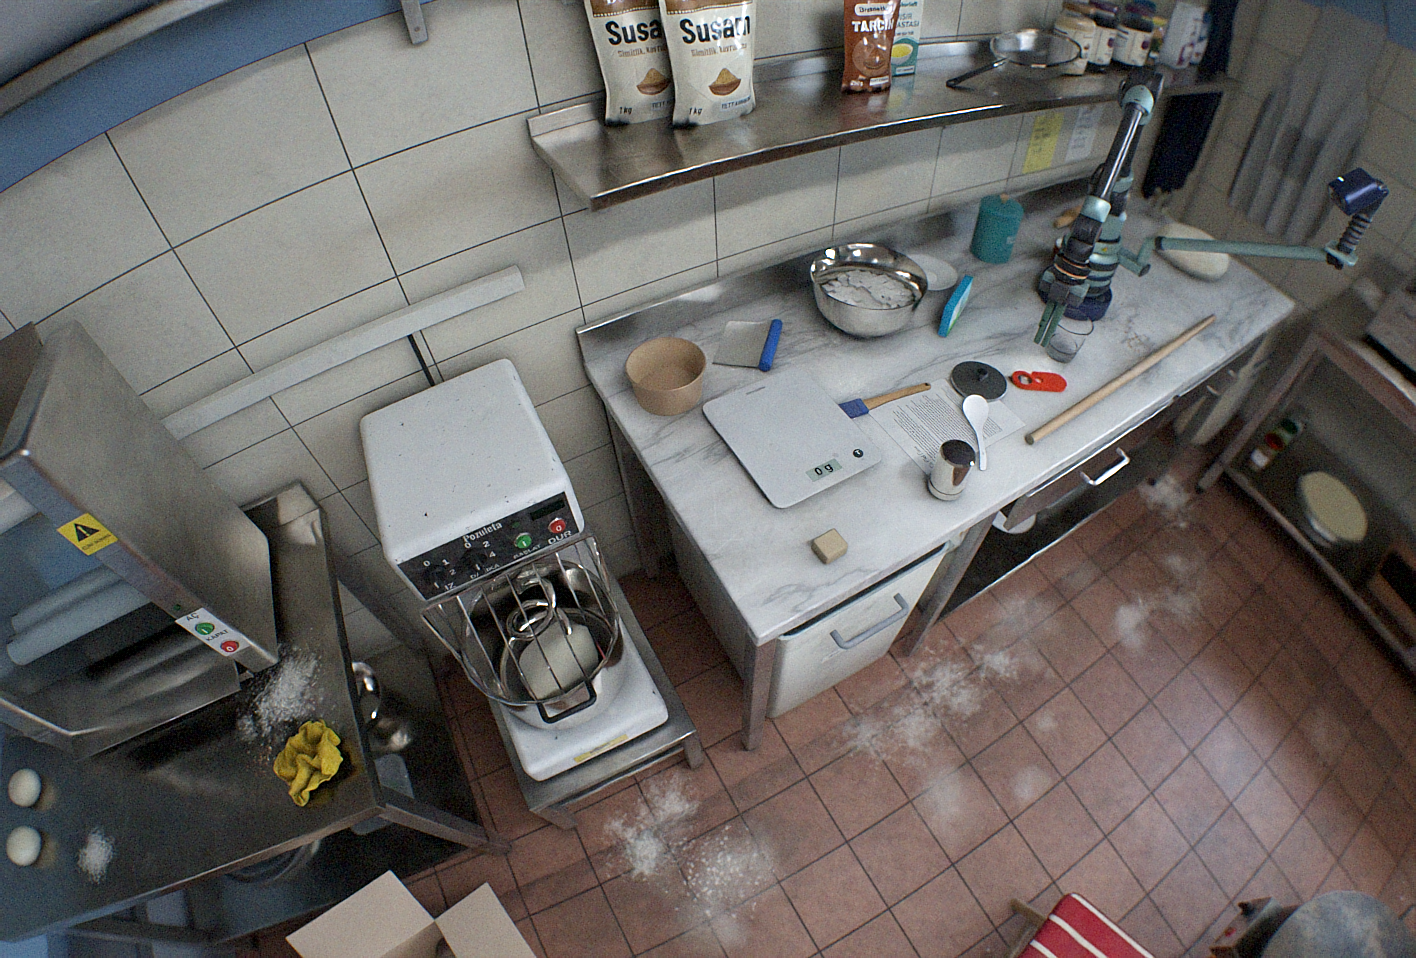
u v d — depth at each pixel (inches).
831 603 36.48
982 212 53.01
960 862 53.73
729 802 59.84
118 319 29.58
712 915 52.97
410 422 41.08
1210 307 51.14
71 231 24.85
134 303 29.60
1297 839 47.74
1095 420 42.82
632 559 75.45
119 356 30.99
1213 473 73.92
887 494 40.06
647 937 51.96
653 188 30.49
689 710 66.30
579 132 34.94
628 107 34.12
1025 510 45.56
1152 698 61.18
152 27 15.48
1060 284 38.91
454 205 36.50
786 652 46.06
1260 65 58.90
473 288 40.24
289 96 27.09
